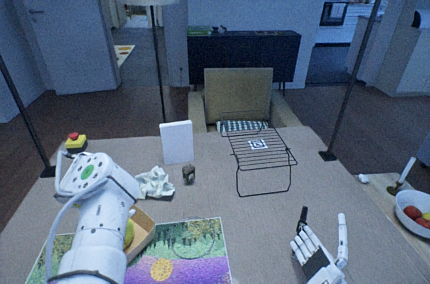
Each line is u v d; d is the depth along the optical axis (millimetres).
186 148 1041
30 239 762
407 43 3263
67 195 394
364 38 837
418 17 3122
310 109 3219
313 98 3501
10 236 769
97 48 3315
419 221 1171
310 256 620
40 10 2927
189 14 3116
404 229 1212
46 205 872
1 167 2217
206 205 879
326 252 582
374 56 3681
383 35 3493
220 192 932
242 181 982
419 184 2090
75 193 388
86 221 376
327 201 900
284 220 829
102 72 3490
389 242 764
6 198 1919
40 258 709
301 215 844
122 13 7847
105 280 324
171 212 852
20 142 2538
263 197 913
